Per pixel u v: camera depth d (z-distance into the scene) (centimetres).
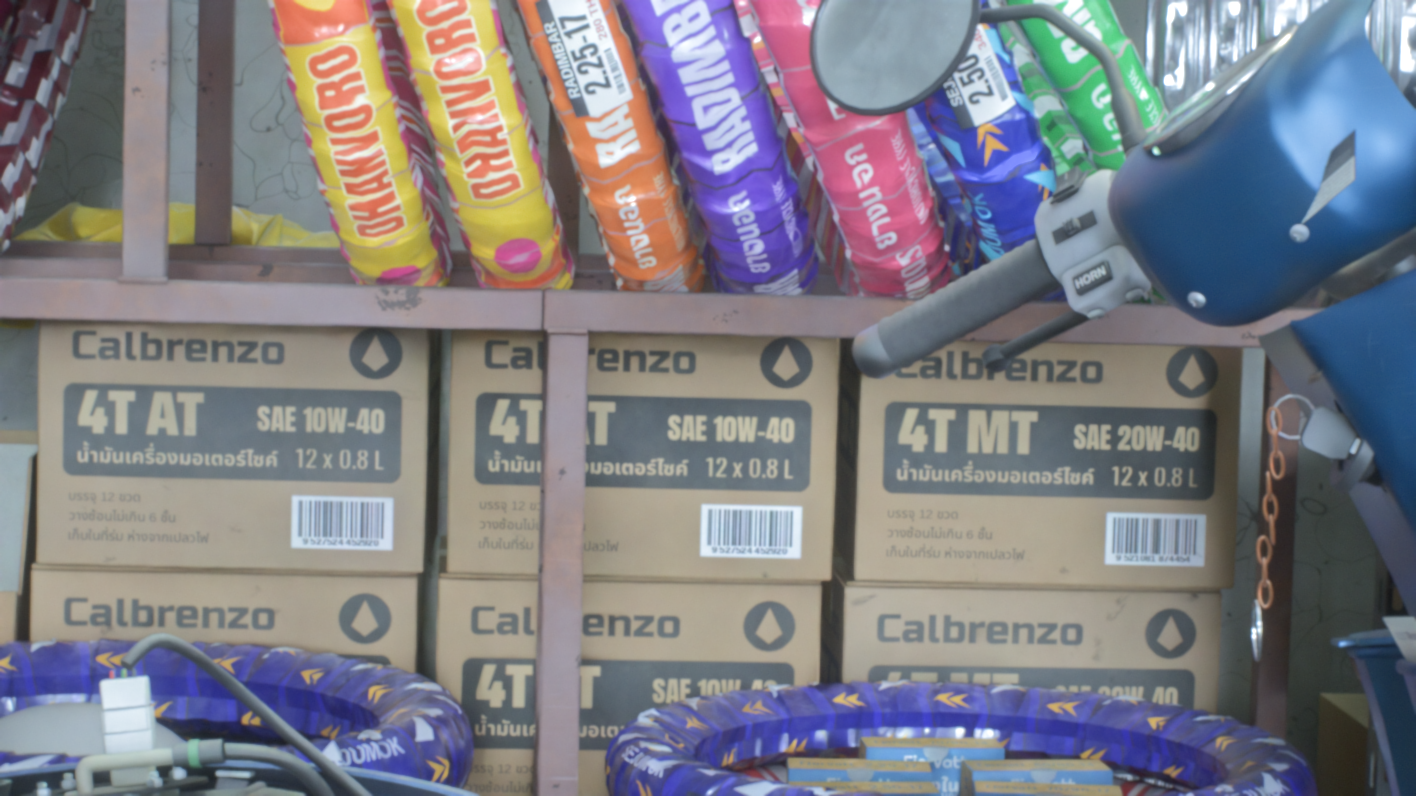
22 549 306.5
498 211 236.7
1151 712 296.7
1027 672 311.7
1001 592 310.9
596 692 309.8
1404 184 175.5
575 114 231.3
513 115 232.6
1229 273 179.3
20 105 271.4
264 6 340.1
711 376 306.7
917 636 310.7
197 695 298.0
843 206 237.2
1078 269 198.0
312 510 306.0
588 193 236.8
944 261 247.1
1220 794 261.2
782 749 297.5
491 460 306.7
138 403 304.6
